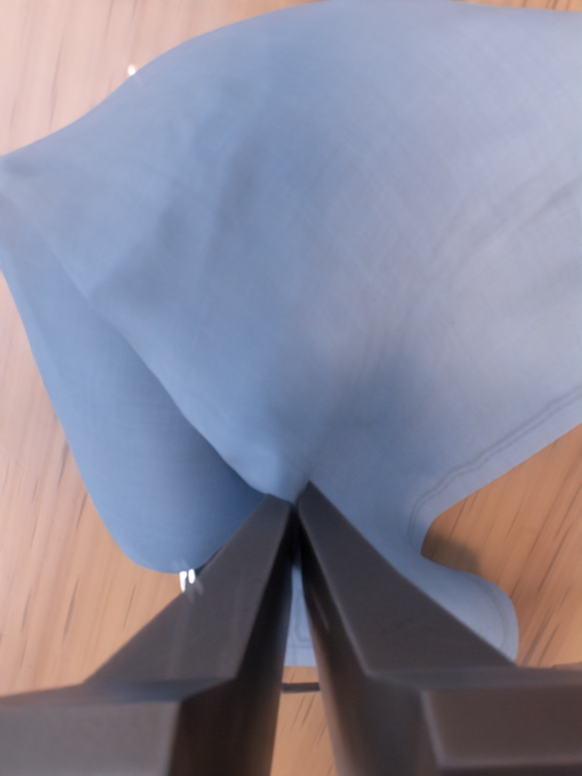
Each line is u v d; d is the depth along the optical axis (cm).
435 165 12.6
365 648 7.2
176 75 12.8
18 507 19.9
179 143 11.3
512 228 14.3
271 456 11.0
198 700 5.4
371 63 12.2
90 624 21.1
